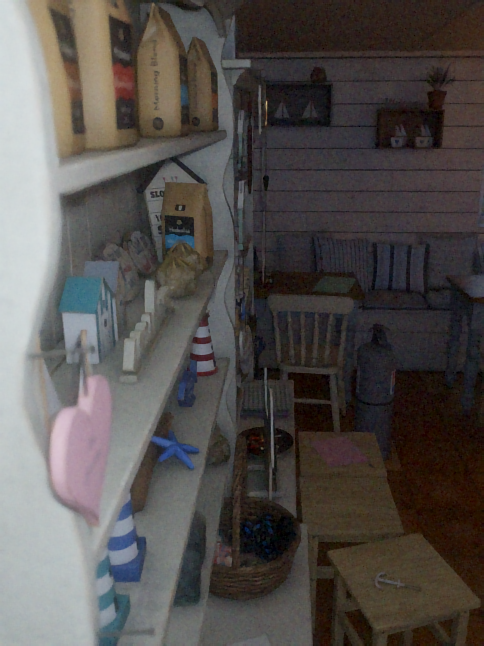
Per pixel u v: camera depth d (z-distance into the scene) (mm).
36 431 402
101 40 580
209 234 1429
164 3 1482
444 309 4402
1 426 396
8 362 382
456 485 3135
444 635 1900
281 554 1733
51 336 953
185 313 1121
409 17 3082
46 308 931
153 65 951
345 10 2911
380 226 4700
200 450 1261
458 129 4455
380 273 4647
